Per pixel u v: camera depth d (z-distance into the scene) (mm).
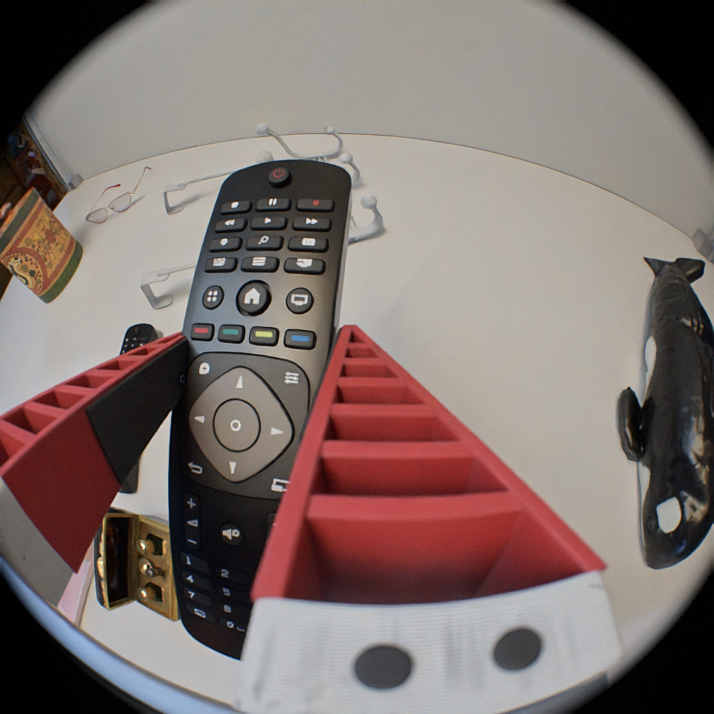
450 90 344
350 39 295
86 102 362
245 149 490
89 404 53
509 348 293
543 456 250
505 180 391
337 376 66
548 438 256
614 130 274
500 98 327
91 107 383
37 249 327
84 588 209
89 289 403
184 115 456
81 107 372
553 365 282
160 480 275
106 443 56
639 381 261
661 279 263
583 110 276
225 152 498
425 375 292
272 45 312
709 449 140
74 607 198
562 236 343
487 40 241
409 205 379
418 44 283
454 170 405
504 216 361
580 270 321
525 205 368
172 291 367
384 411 53
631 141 270
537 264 329
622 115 240
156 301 355
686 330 197
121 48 248
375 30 273
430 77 333
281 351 93
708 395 156
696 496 137
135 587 204
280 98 417
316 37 296
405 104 391
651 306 292
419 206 377
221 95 413
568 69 226
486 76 300
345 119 443
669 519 155
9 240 259
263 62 346
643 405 235
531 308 308
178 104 427
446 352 299
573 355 283
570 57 204
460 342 301
